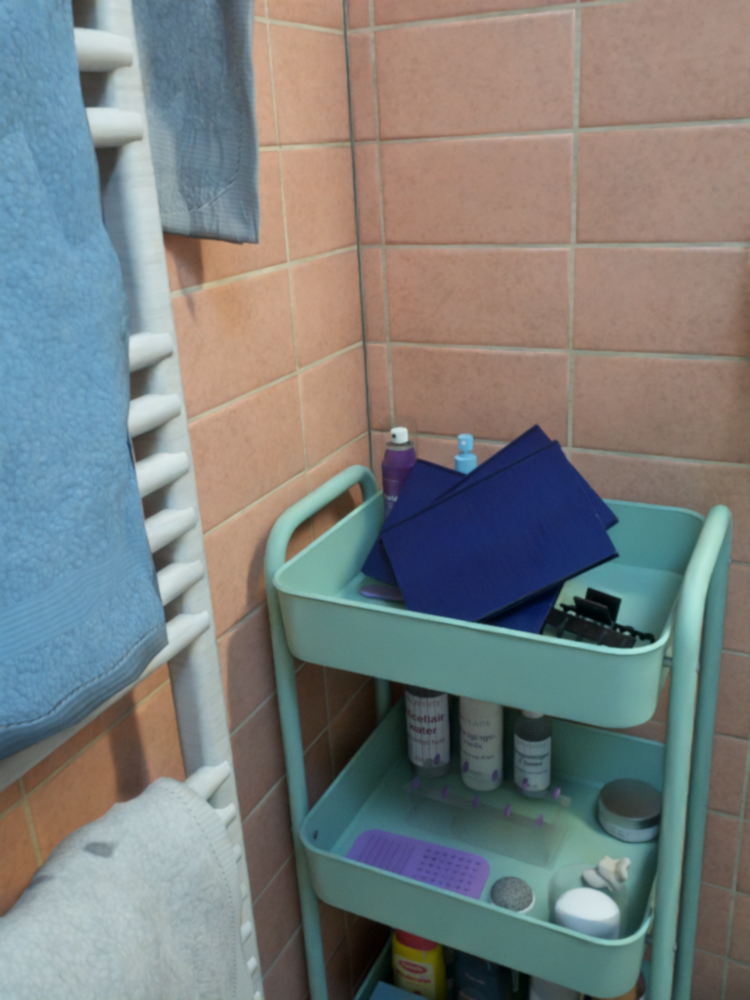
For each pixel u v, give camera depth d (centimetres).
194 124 67.6
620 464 93.5
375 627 76.2
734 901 105.7
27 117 41.9
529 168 87.3
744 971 108.3
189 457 62.1
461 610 81.5
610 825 97.6
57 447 45.0
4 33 39.3
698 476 90.4
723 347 85.2
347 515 93.8
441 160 90.8
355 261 97.8
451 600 82.4
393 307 98.7
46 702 45.5
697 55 78.0
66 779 67.1
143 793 64.5
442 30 86.5
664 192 82.8
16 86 40.6
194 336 74.7
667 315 86.4
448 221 92.6
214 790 69.0
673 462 91.0
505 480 85.6
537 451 85.8
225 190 68.6
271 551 83.8
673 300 85.7
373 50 90.2
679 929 102.4
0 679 43.8
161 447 60.3
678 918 109.8
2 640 43.6
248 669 87.8
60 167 44.4
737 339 84.4
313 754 102.0
